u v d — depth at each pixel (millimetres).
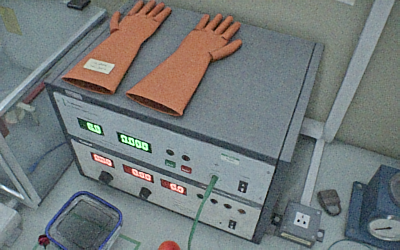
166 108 694
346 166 1054
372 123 1016
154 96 685
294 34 916
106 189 987
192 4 972
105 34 855
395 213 805
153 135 718
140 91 696
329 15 841
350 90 939
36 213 932
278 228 922
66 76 724
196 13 922
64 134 875
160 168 800
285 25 908
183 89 705
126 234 903
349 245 892
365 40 823
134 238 896
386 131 1015
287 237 889
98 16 940
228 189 752
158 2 1011
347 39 866
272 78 763
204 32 834
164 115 687
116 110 712
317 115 1078
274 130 668
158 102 675
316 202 974
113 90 706
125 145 788
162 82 713
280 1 867
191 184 796
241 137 656
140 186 903
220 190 767
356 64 877
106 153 850
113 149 823
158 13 907
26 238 884
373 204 844
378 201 825
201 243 892
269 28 933
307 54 822
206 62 769
